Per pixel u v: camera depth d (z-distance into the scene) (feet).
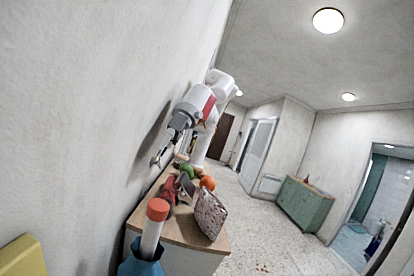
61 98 0.240
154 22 0.502
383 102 4.136
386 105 4.105
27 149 0.175
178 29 0.792
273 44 5.284
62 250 0.288
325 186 7.177
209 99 1.337
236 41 6.192
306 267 3.667
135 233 0.899
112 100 0.466
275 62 6.611
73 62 0.237
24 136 0.164
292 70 6.556
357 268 3.337
